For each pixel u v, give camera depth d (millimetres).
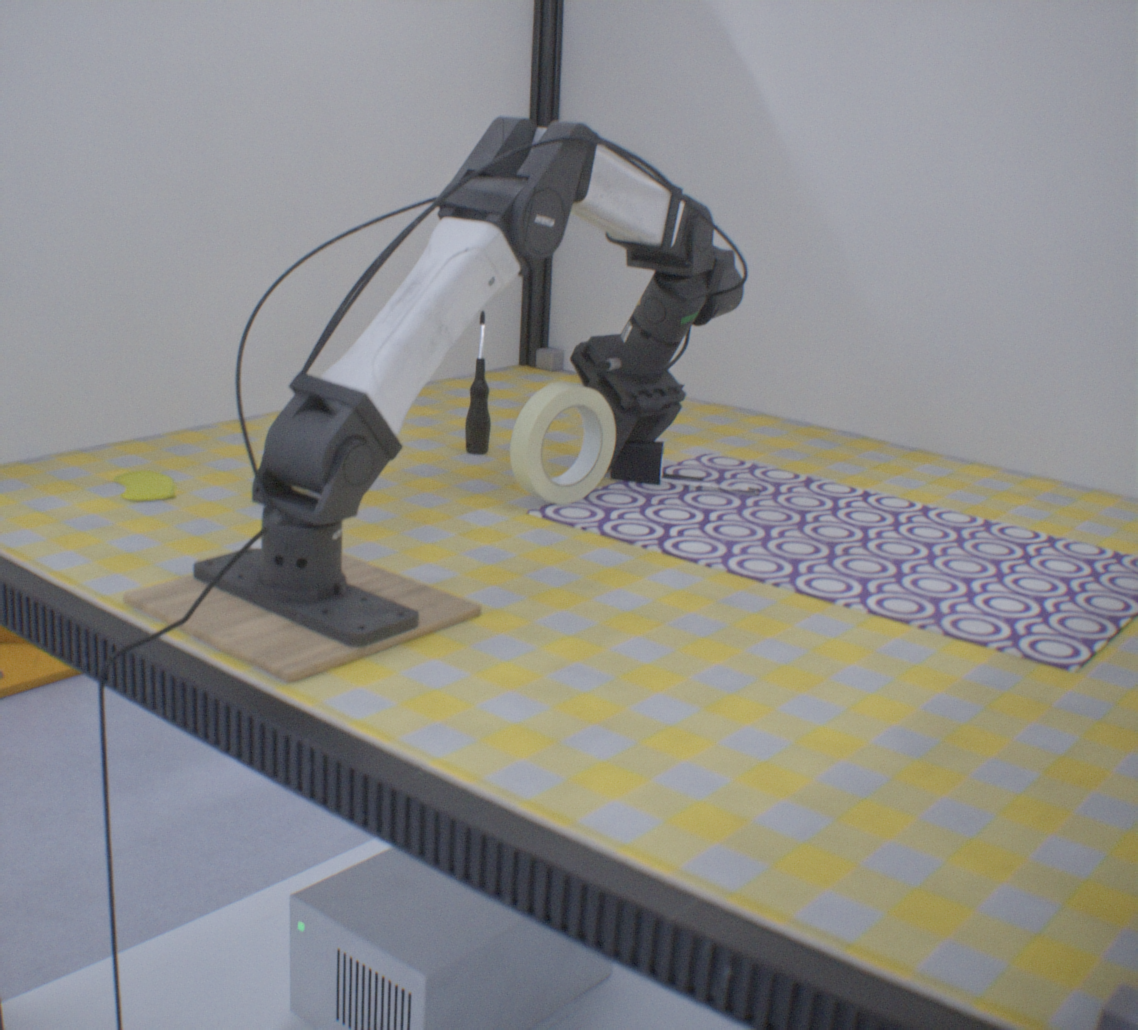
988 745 941
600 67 1955
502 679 1041
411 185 1880
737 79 1808
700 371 1913
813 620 1163
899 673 1060
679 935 751
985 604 1194
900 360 1706
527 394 1916
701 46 1838
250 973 1717
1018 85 1549
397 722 969
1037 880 772
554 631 1132
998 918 736
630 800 870
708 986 739
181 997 1661
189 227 1643
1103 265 1511
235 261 1699
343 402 1120
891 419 1725
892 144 1672
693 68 1852
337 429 1105
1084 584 1243
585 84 1977
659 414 1505
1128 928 720
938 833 828
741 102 1809
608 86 1951
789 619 1165
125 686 1098
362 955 1534
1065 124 1518
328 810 939
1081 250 1527
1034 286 1572
